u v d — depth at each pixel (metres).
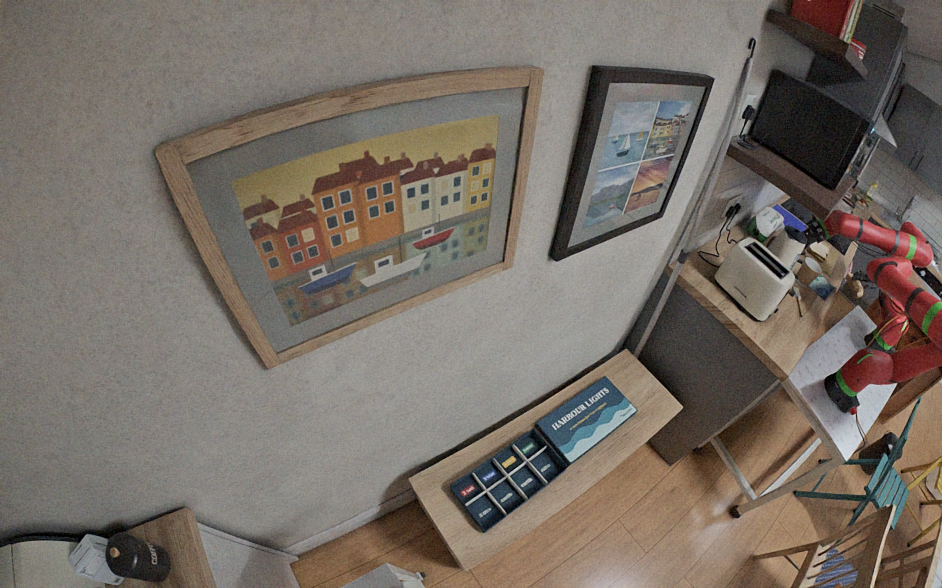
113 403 0.427
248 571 0.850
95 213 0.277
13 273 0.232
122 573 0.440
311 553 1.360
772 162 0.887
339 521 1.330
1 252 0.210
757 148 0.950
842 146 0.734
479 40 0.404
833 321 2.462
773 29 0.682
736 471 1.461
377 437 0.984
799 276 1.316
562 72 0.502
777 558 1.302
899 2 0.720
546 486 1.211
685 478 1.650
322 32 0.307
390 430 0.996
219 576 0.684
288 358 0.569
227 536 0.862
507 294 0.848
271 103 0.332
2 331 0.246
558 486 1.212
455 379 0.995
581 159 0.636
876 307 1.756
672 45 0.565
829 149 0.777
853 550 1.224
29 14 0.111
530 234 0.743
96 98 0.211
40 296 0.271
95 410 0.409
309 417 0.750
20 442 0.325
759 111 0.956
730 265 1.189
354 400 0.800
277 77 0.316
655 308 1.468
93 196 0.265
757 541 1.383
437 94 0.408
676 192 0.985
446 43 0.387
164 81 0.248
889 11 0.767
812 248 1.471
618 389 1.481
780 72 0.800
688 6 0.507
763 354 1.077
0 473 0.308
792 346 1.090
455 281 0.676
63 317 0.307
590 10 0.438
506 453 1.287
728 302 1.218
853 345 1.261
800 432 1.787
